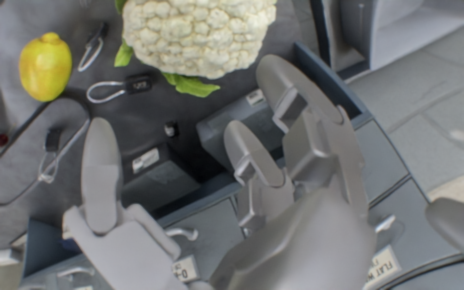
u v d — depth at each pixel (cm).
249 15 19.8
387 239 18.8
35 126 32.4
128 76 33.0
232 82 40.8
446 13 39.5
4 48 21.2
